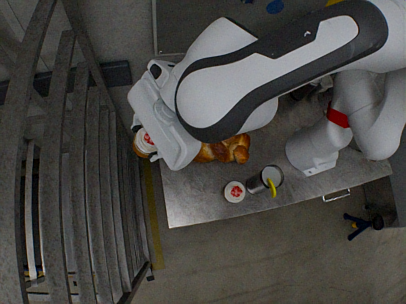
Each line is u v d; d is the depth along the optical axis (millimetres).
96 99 665
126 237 853
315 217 1634
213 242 1471
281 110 856
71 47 433
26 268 1028
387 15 168
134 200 1259
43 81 665
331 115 558
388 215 1491
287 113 856
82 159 478
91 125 634
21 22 451
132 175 1306
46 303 1128
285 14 614
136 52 693
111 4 500
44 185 332
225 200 706
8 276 177
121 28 585
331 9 180
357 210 1708
